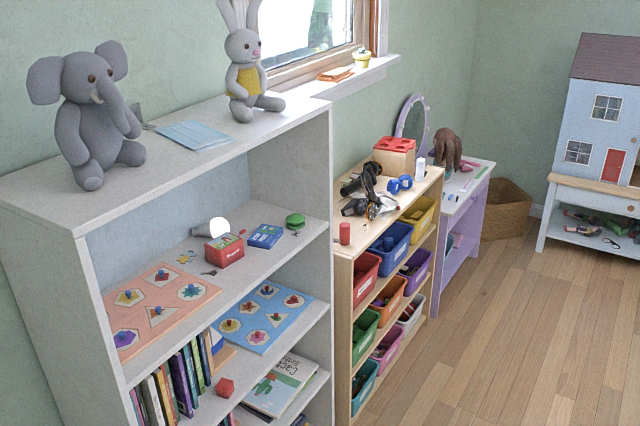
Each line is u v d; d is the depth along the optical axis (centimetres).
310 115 126.6
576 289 280.4
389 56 218.3
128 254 126.8
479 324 257.6
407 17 232.9
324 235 153.0
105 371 94.7
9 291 105.6
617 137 268.4
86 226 80.3
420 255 238.6
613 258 305.5
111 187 91.2
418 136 268.6
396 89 242.2
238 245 131.2
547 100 315.9
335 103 198.0
